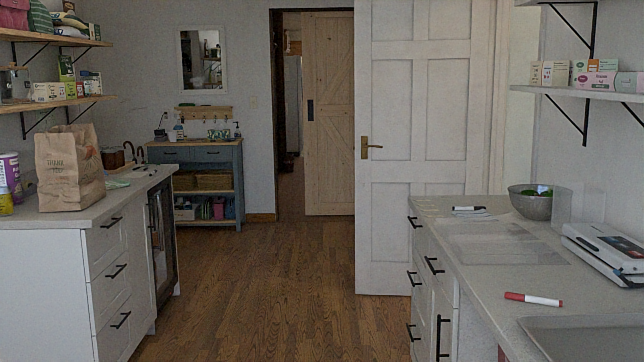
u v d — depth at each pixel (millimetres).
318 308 3449
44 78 3033
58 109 3188
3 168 2393
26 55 2852
